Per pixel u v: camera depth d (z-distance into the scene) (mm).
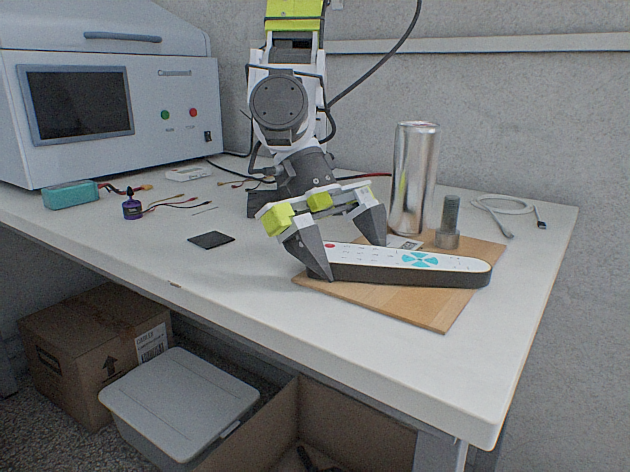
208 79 983
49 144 727
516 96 743
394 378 314
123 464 1095
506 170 787
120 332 1196
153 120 889
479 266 440
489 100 769
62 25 729
